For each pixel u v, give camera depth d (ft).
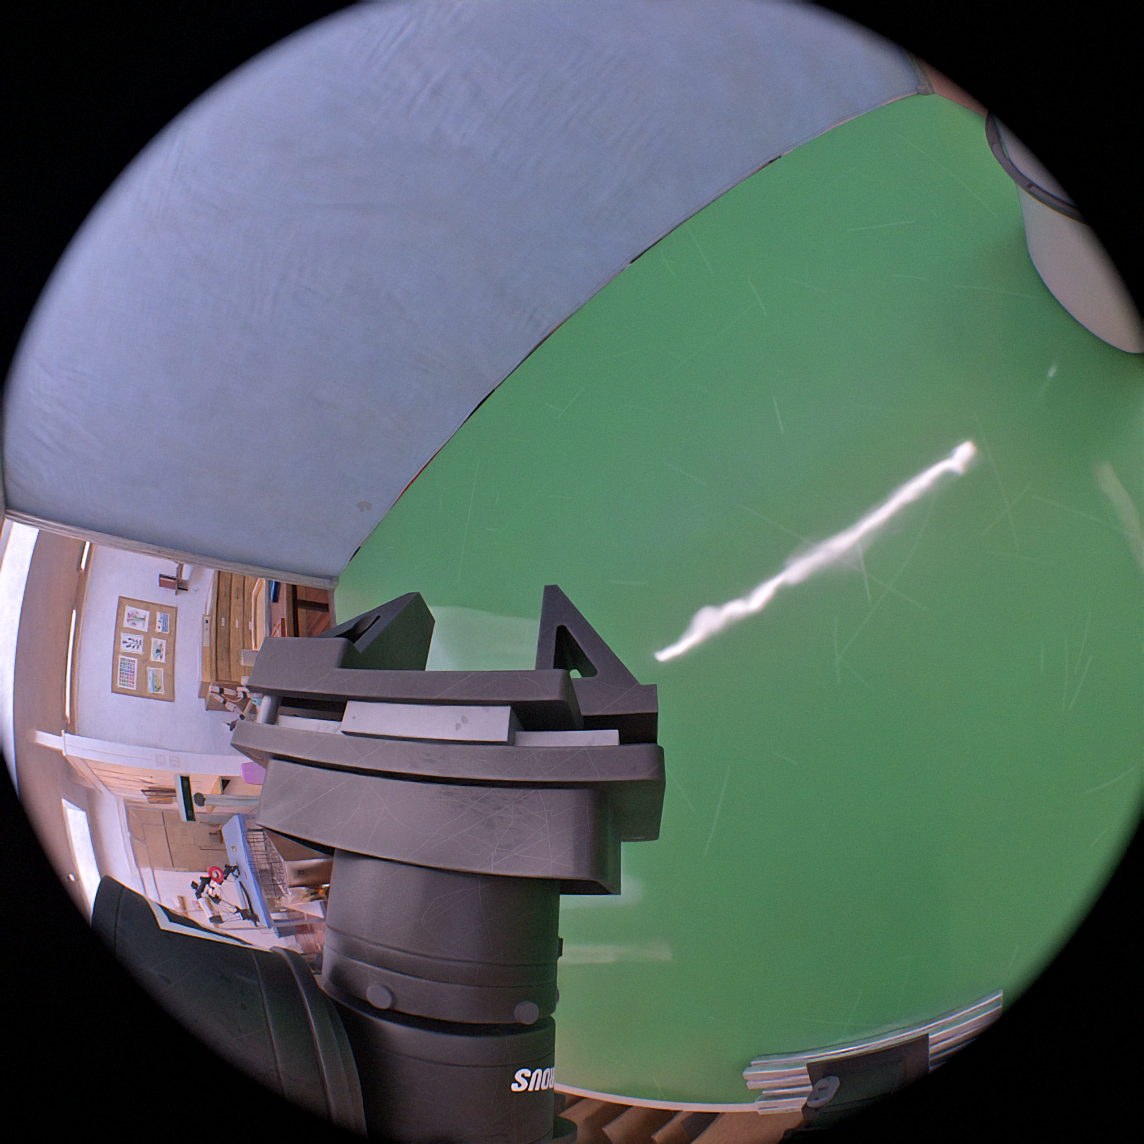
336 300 1.737
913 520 1.167
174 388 1.629
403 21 0.617
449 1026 0.190
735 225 1.704
